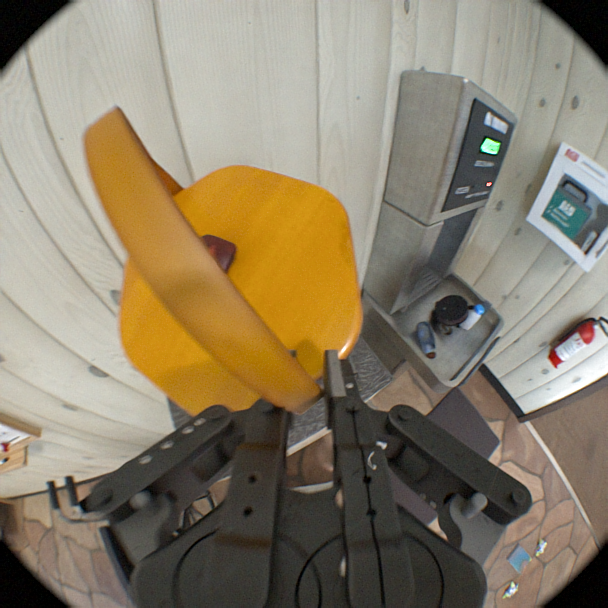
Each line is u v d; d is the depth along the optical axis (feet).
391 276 1.996
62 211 0.553
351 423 0.212
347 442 0.189
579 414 2.849
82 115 0.365
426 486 0.164
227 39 0.446
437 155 1.022
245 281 0.500
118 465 2.670
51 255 0.616
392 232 1.729
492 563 1.392
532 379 2.981
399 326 2.387
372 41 0.632
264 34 0.483
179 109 0.602
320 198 0.538
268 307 0.486
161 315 0.494
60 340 0.884
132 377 1.514
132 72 0.369
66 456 1.588
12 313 0.548
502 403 3.784
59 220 0.564
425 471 0.191
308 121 0.930
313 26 0.505
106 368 1.277
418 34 0.609
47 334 0.794
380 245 1.943
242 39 0.471
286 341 0.469
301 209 0.533
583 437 2.369
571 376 2.071
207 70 0.527
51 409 1.071
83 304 0.891
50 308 0.742
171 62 0.425
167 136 0.661
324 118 0.950
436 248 2.492
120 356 1.301
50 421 1.119
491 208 2.840
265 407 0.231
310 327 0.473
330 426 0.280
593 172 0.818
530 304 2.760
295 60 0.637
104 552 1.515
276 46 0.550
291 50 0.588
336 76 0.770
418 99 0.877
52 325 0.796
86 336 1.015
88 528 1.780
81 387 1.204
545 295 2.422
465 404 3.928
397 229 1.662
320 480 3.308
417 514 2.637
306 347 0.464
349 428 0.206
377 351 2.713
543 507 1.767
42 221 0.506
